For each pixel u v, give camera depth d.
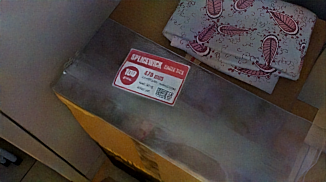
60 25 0.760
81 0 0.786
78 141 1.125
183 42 0.763
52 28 0.741
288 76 0.719
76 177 1.254
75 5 0.775
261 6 0.771
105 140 0.952
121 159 1.150
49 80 0.820
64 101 0.792
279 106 0.721
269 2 0.771
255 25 0.766
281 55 0.726
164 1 0.840
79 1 0.781
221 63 0.750
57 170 1.087
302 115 1.077
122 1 0.844
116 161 1.282
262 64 0.730
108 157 1.322
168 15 0.823
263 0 0.774
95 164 1.369
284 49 0.733
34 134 0.873
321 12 0.836
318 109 1.091
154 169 0.906
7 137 0.781
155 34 0.802
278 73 0.720
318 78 1.048
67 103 0.793
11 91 0.720
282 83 0.742
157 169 0.879
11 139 0.798
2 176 1.445
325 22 0.798
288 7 0.764
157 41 0.795
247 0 0.778
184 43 0.762
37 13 0.680
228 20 0.772
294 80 0.744
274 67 0.719
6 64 0.671
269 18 0.769
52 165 1.040
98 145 1.181
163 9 0.830
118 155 1.110
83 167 1.270
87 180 1.372
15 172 1.449
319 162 1.421
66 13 0.759
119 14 0.829
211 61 0.755
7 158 1.393
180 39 0.765
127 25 0.816
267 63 0.721
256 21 0.770
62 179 1.430
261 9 0.772
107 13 0.912
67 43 0.814
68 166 1.146
